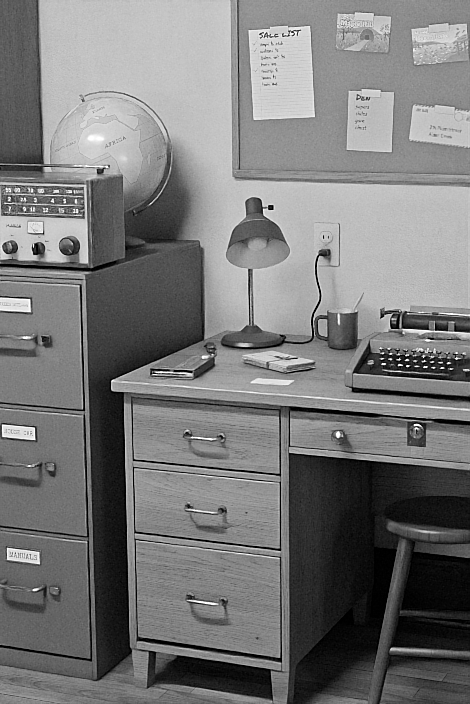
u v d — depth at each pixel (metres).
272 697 3.736
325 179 4.081
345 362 3.813
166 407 3.629
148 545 3.714
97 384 3.739
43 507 3.803
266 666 3.651
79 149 3.956
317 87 4.050
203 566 3.667
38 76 4.368
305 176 4.100
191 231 4.273
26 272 3.705
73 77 4.327
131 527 3.723
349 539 3.980
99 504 3.789
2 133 4.185
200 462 3.621
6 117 4.199
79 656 3.841
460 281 4.008
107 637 3.876
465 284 4.004
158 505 3.684
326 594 3.839
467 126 3.916
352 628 4.168
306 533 3.675
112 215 3.754
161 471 3.665
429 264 4.031
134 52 4.242
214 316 4.293
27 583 3.861
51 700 3.732
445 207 3.988
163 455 3.655
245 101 4.133
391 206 4.042
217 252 4.255
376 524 4.219
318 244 4.132
